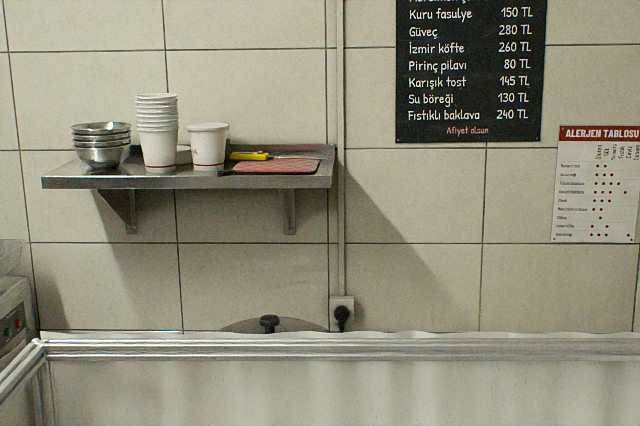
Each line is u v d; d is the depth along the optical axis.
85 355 1.333
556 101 1.921
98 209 2.058
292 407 1.406
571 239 2.004
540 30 1.878
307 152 1.976
